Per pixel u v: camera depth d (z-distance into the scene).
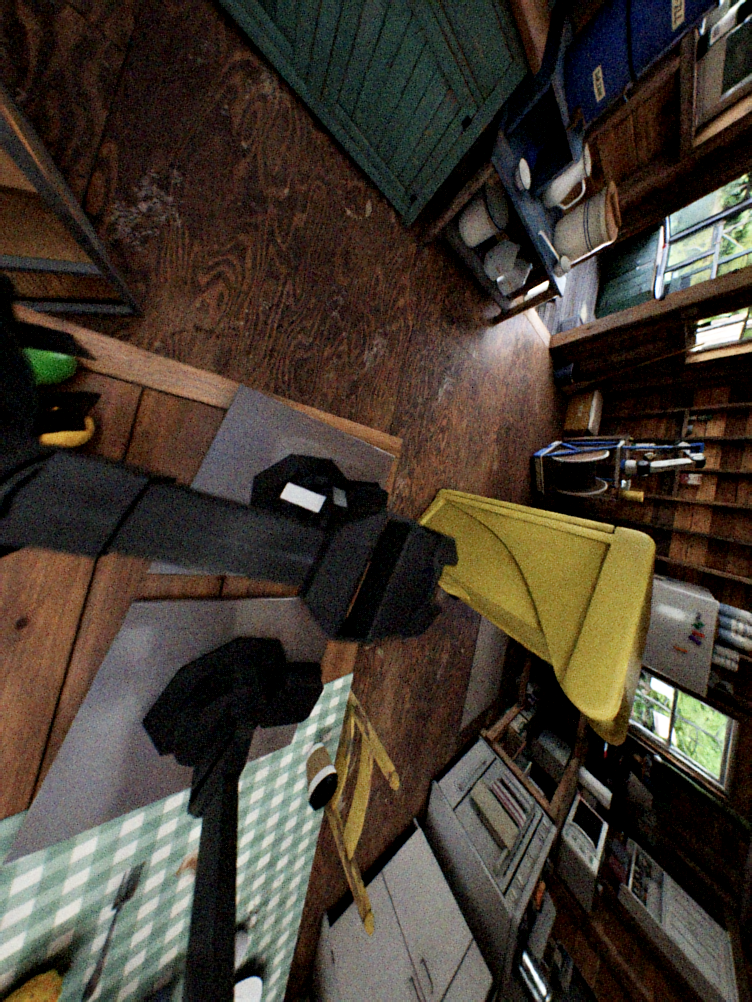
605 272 3.842
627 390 3.450
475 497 1.579
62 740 0.352
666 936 1.881
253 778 0.530
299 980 1.477
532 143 1.246
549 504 3.443
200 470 0.411
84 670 0.359
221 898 0.241
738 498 2.628
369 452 0.623
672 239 3.542
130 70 0.740
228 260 0.931
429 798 2.203
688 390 3.091
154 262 0.810
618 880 2.164
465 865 1.815
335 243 1.182
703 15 0.776
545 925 1.838
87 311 0.720
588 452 2.645
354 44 0.849
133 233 0.775
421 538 0.193
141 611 0.381
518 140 1.164
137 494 0.119
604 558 0.935
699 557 2.759
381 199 1.316
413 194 1.250
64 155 0.681
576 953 1.878
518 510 1.317
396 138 1.063
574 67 0.919
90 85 0.697
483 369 2.083
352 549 0.166
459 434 1.958
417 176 1.174
